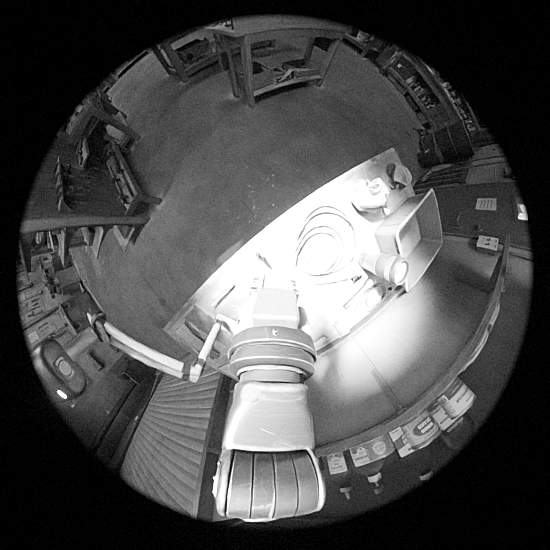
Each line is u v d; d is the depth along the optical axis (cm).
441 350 17.0
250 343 6.9
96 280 111.2
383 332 41.8
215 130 78.0
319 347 55.5
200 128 74.0
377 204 28.6
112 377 94.1
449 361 12.3
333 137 87.2
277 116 77.1
